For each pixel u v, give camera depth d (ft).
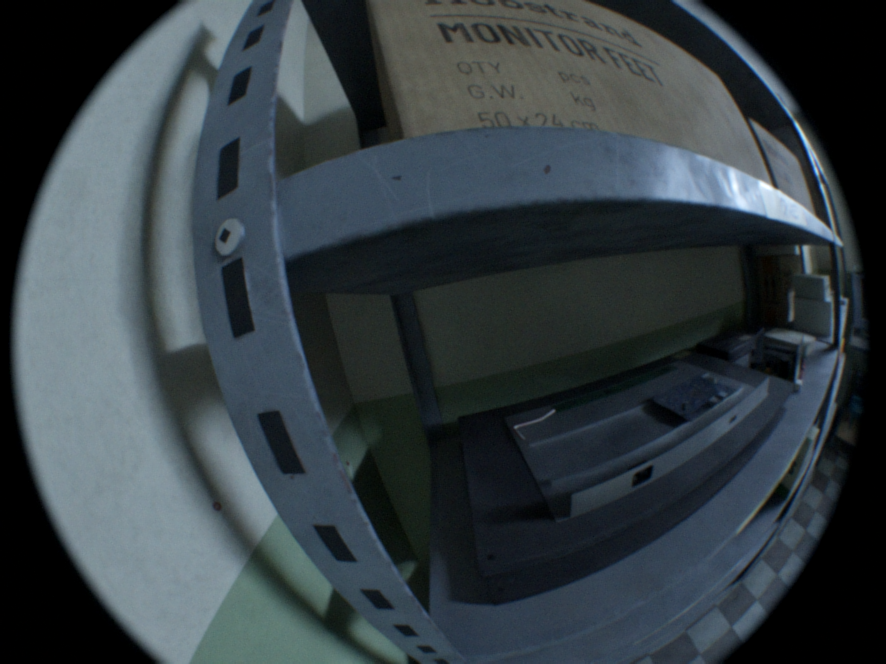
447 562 0.789
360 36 0.614
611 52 0.302
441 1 0.263
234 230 0.200
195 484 0.440
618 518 0.574
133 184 0.288
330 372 1.570
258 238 0.209
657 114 0.335
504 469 1.007
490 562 0.579
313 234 0.222
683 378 1.174
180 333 0.524
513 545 0.621
